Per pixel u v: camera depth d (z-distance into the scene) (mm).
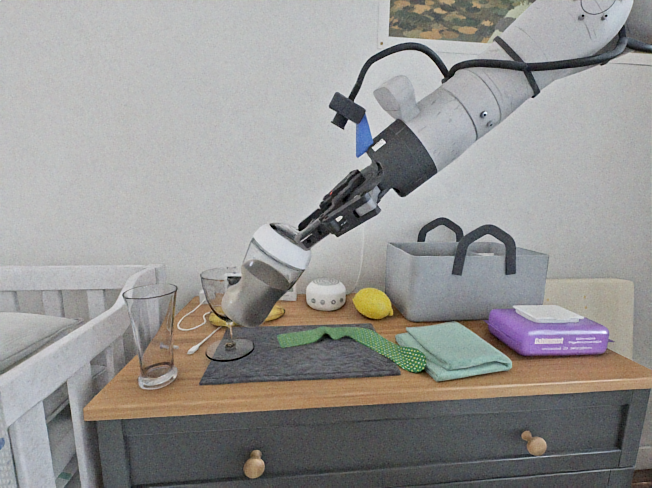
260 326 683
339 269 940
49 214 833
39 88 781
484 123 292
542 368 536
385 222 931
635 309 1073
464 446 521
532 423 527
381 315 715
